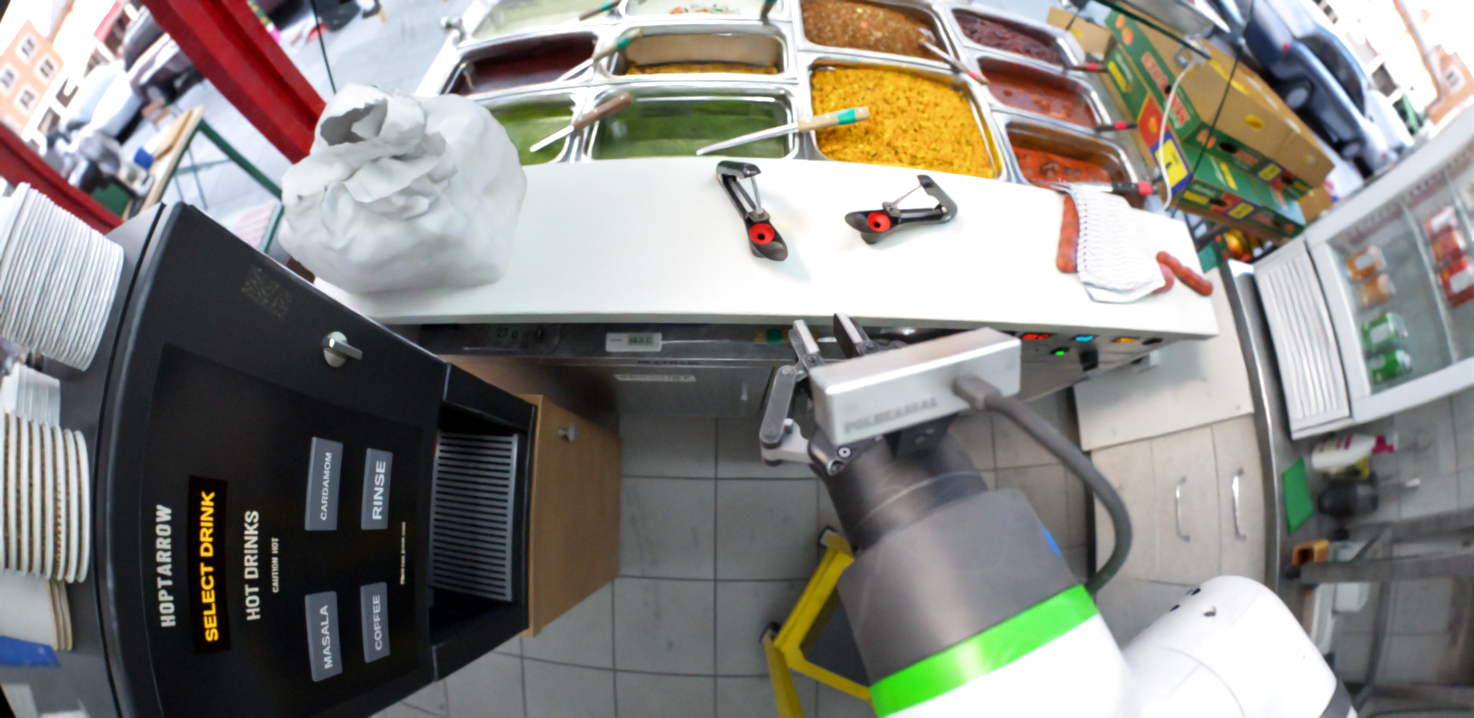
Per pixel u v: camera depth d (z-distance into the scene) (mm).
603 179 523
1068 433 1374
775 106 647
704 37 694
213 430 150
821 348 728
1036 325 498
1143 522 973
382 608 283
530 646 1120
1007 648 118
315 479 234
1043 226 533
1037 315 493
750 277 490
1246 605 114
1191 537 786
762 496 1292
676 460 1313
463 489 619
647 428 1337
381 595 286
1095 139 641
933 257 508
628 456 1310
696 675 1126
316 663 191
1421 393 216
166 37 1481
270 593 172
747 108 655
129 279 97
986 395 155
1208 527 737
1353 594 358
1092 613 126
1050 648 113
